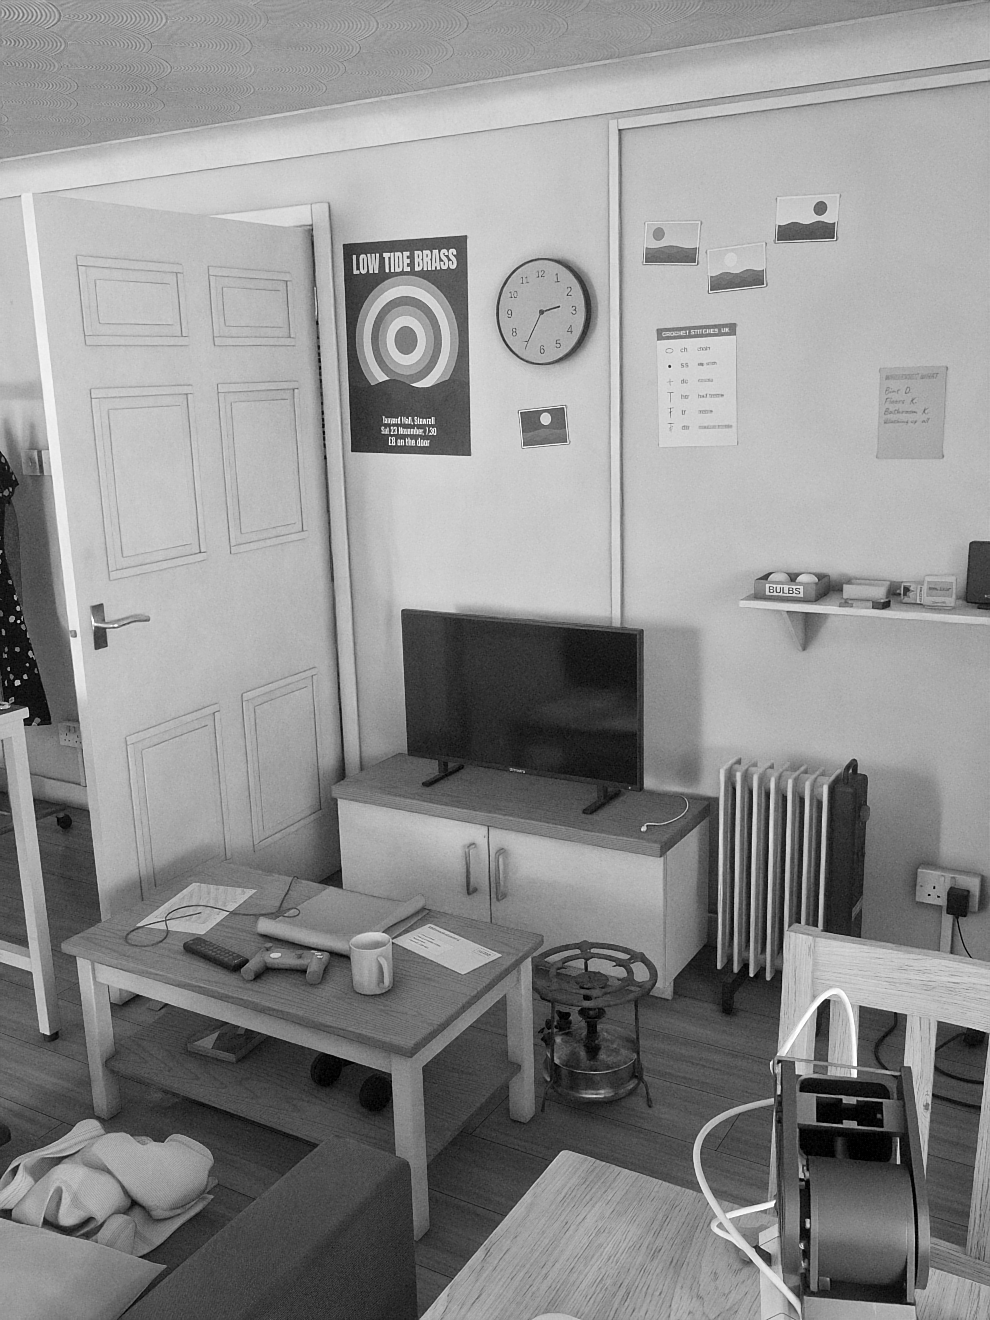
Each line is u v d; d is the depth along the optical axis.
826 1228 0.683
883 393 2.903
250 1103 2.518
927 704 3.009
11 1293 1.462
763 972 3.285
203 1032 2.753
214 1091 2.564
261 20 2.548
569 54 2.902
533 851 3.213
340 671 3.898
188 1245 1.687
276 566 3.607
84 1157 1.746
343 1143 1.636
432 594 3.676
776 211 2.936
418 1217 2.302
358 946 2.411
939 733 3.009
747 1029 3.008
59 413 2.857
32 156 3.974
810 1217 0.688
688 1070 2.841
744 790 3.008
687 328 3.107
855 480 2.980
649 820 3.149
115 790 3.117
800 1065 1.481
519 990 2.589
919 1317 1.100
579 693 3.232
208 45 2.729
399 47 2.794
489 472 3.488
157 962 2.528
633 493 3.280
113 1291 1.508
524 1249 1.199
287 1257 1.428
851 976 1.449
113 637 3.066
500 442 3.449
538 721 3.315
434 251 3.423
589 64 2.987
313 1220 1.489
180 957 2.547
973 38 2.637
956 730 2.987
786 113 2.878
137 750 3.173
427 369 3.516
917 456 2.895
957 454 2.851
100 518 2.995
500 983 2.517
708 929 3.434
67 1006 3.214
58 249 2.814
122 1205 1.701
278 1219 1.493
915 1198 0.688
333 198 3.553
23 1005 3.226
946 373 2.825
